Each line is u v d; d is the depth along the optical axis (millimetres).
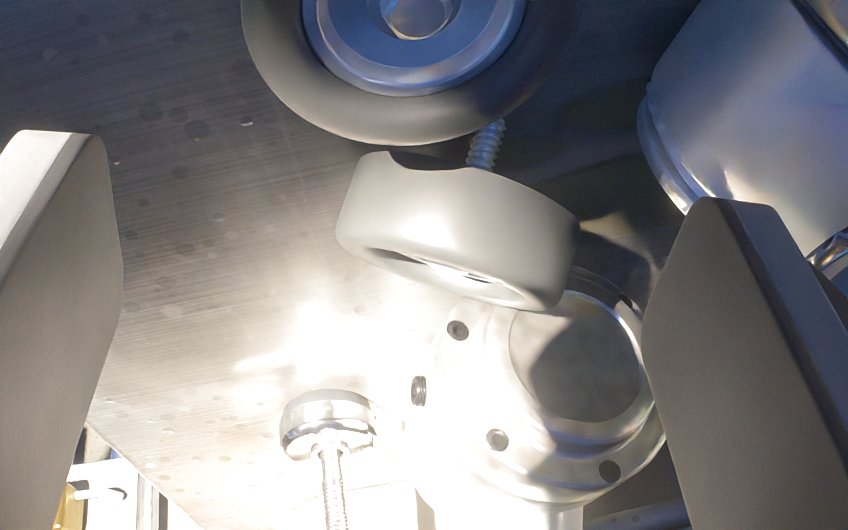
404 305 258
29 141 56
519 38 134
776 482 54
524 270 168
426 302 260
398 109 139
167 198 198
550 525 234
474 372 215
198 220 207
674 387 74
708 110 153
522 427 207
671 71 164
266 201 208
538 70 136
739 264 63
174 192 197
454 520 245
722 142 153
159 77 168
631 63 195
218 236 214
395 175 168
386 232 165
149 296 228
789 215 143
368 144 199
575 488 207
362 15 128
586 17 181
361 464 350
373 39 132
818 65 132
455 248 162
